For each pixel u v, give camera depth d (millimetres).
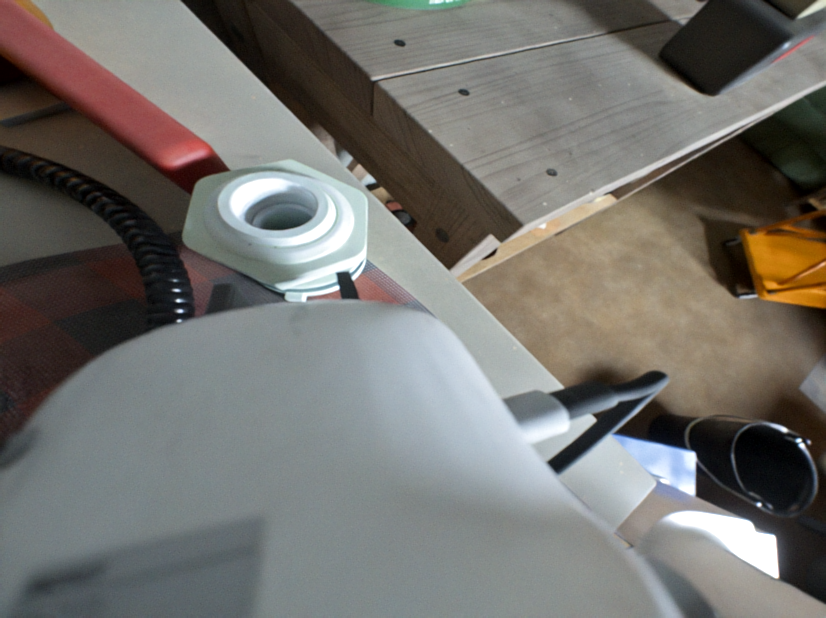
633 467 136
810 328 1310
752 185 1570
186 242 86
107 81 92
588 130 178
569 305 1077
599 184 165
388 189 262
